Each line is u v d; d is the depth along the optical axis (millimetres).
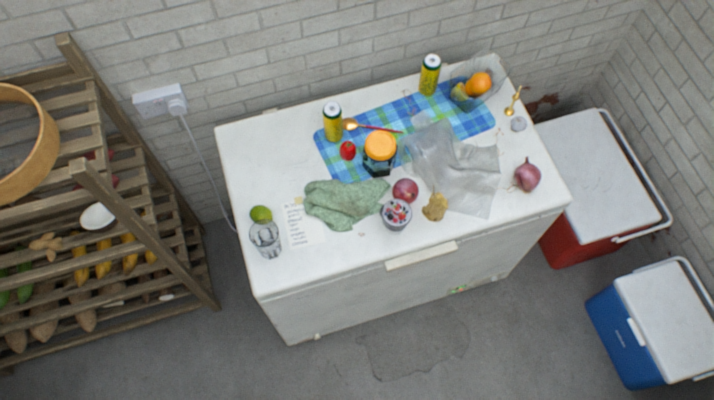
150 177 2046
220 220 2526
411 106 1765
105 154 1367
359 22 1649
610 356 2240
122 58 1490
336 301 1835
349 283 1688
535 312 2334
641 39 2103
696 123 1955
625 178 2183
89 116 1382
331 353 2271
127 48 1464
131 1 1338
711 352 1928
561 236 2228
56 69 1407
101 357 2273
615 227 2096
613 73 2319
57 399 2207
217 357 2268
